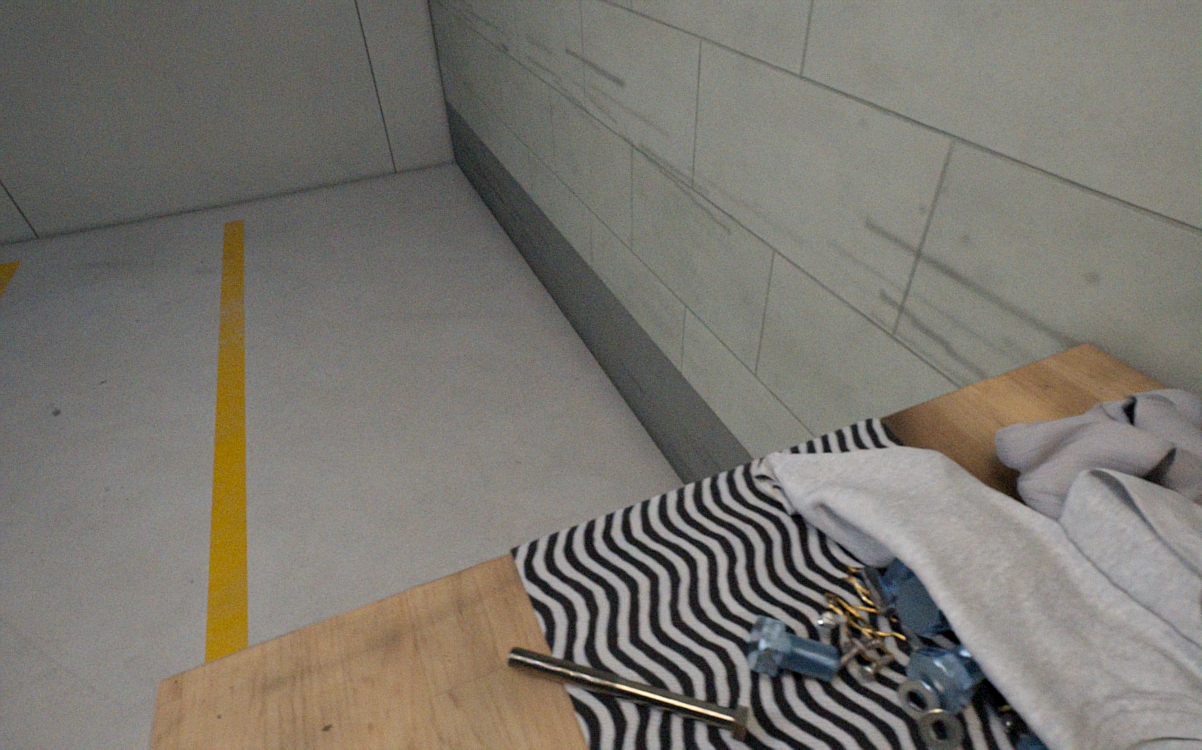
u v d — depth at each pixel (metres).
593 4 1.330
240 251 2.635
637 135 1.313
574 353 2.037
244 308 2.302
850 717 0.343
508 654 0.376
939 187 0.686
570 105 1.609
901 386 0.822
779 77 0.870
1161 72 0.484
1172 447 0.396
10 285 2.480
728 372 1.239
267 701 0.360
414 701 0.357
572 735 0.341
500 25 1.958
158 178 2.822
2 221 2.700
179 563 1.479
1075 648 0.342
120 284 2.462
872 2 0.698
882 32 0.697
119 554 1.504
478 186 2.935
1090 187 0.549
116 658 1.310
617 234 1.562
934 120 0.669
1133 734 0.316
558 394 1.889
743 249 1.071
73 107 2.573
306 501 1.608
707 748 0.333
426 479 1.652
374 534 1.525
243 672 0.373
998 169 0.619
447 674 0.368
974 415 0.516
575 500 1.586
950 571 0.354
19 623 1.379
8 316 2.311
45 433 1.831
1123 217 0.532
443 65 2.916
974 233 0.663
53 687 1.271
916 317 0.766
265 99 2.807
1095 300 0.571
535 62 1.759
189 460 1.730
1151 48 0.486
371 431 1.794
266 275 2.478
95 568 1.477
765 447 1.188
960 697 0.325
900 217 0.746
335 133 2.995
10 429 1.850
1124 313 0.552
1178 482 0.418
